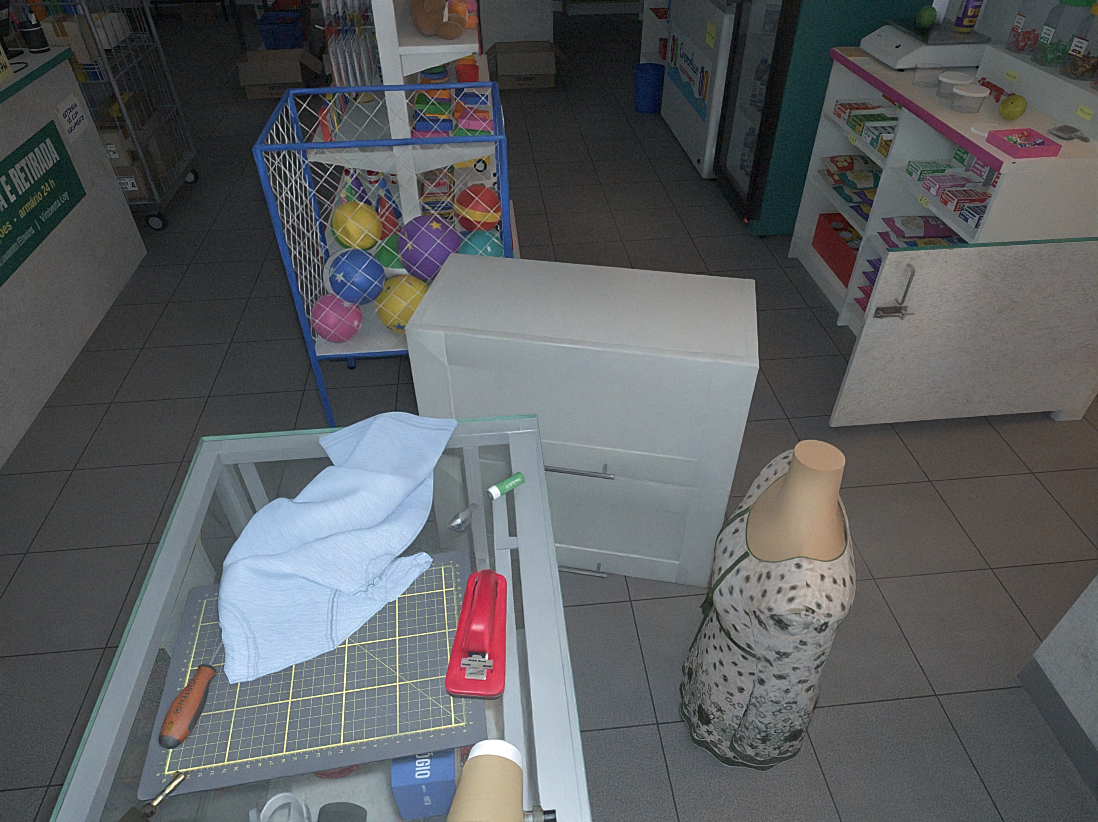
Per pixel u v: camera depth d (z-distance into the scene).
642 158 4.300
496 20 5.444
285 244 1.915
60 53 2.800
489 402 1.681
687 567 1.922
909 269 1.981
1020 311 2.116
